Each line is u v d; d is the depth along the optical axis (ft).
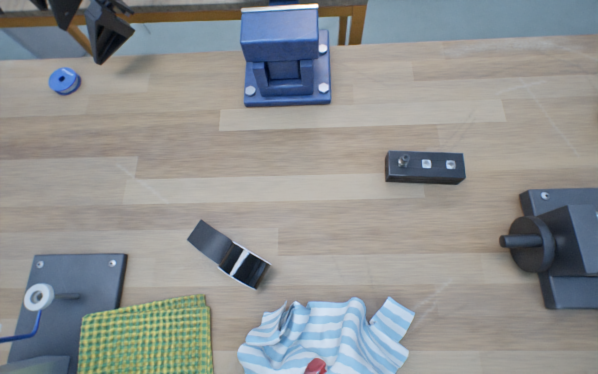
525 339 1.335
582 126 1.624
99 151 1.726
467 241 1.474
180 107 1.788
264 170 1.640
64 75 1.844
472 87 1.730
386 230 1.509
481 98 1.705
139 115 1.785
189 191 1.625
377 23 5.613
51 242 1.578
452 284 1.418
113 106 1.814
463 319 1.371
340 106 1.735
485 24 5.483
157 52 5.668
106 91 1.849
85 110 1.815
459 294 1.403
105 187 1.657
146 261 1.523
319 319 1.395
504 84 1.725
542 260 1.227
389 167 1.504
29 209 1.640
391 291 1.422
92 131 1.768
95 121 1.788
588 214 1.210
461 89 1.729
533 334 1.339
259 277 1.332
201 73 1.854
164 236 1.557
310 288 1.445
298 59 1.495
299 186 1.602
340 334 1.283
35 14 1.969
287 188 1.602
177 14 1.961
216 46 5.641
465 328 1.360
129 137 1.744
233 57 1.878
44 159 1.728
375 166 1.615
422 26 5.541
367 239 1.501
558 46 1.783
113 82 1.867
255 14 1.439
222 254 1.436
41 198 1.656
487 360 1.318
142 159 1.697
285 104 1.735
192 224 1.569
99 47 1.703
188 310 1.396
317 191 1.589
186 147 1.706
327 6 1.898
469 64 1.777
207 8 1.912
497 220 1.497
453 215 1.515
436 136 1.649
